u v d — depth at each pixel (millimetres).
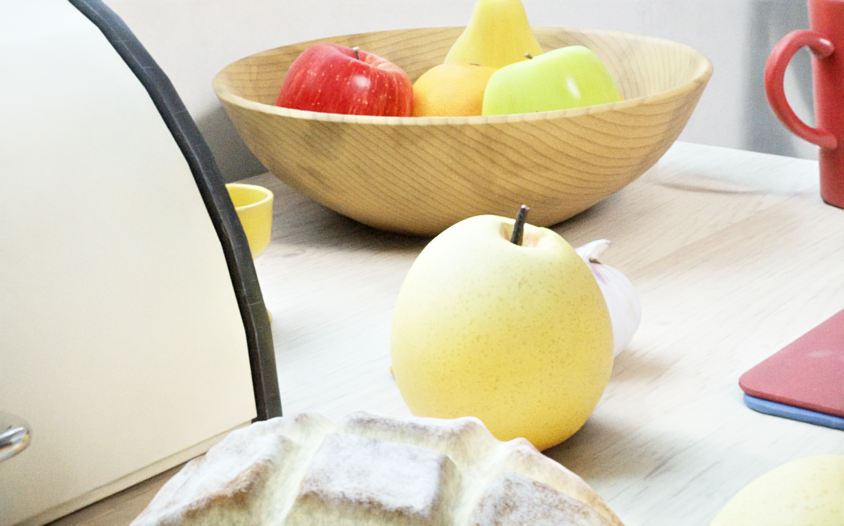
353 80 843
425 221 819
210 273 587
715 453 574
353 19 1077
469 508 372
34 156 555
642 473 561
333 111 843
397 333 579
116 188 569
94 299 547
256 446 398
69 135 569
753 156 998
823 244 813
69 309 539
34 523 528
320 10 1052
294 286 783
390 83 852
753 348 675
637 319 656
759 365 634
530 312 554
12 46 584
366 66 850
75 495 536
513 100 814
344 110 842
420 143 766
